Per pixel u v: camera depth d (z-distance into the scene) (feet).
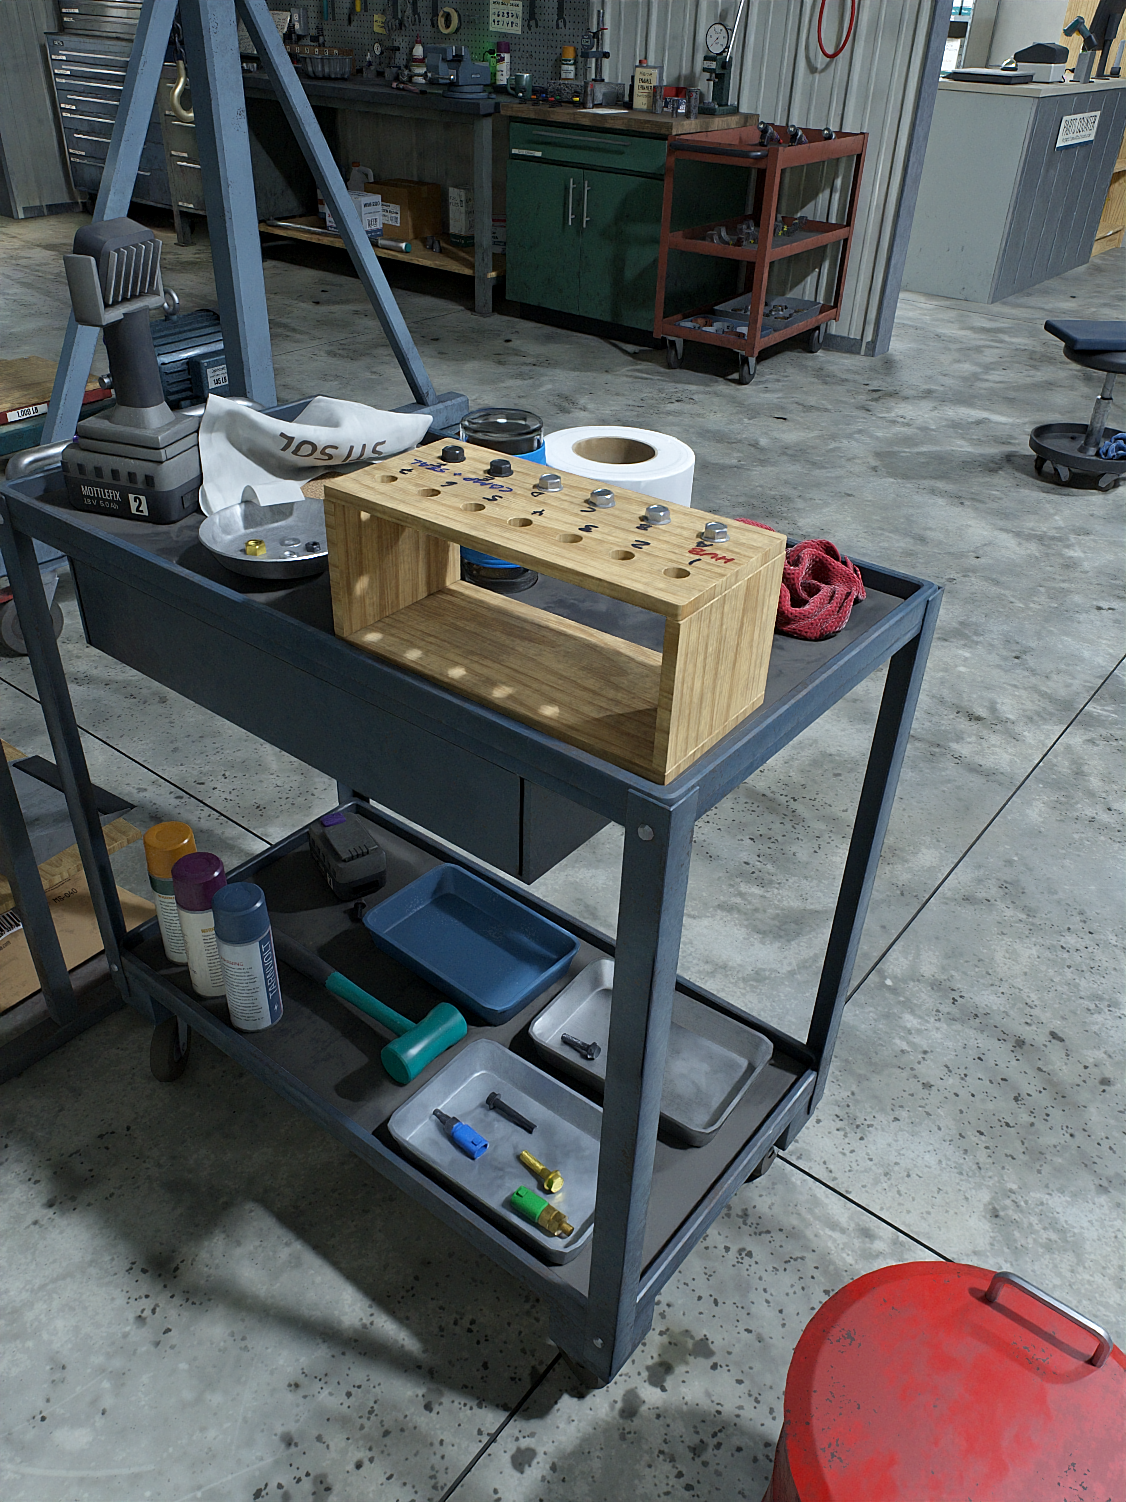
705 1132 4.290
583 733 2.799
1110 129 21.597
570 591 3.542
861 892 4.113
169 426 3.752
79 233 3.379
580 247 16.566
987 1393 2.997
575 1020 4.911
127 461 3.763
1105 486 12.449
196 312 11.277
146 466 3.746
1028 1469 2.845
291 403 4.785
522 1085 4.578
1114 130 21.866
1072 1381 3.048
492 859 3.055
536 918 5.251
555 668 3.060
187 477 3.852
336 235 19.529
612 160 15.655
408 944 5.262
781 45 15.851
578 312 17.077
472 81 16.732
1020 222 19.727
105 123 22.270
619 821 2.660
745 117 16.050
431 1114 4.473
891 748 3.899
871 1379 3.036
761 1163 4.956
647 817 2.586
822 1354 3.101
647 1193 3.427
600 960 5.028
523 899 5.512
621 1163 3.260
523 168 16.580
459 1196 4.195
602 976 5.064
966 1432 2.914
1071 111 19.667
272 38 8.368
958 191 19.606
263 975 4.670
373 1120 4.461
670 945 2.828
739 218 16.395
